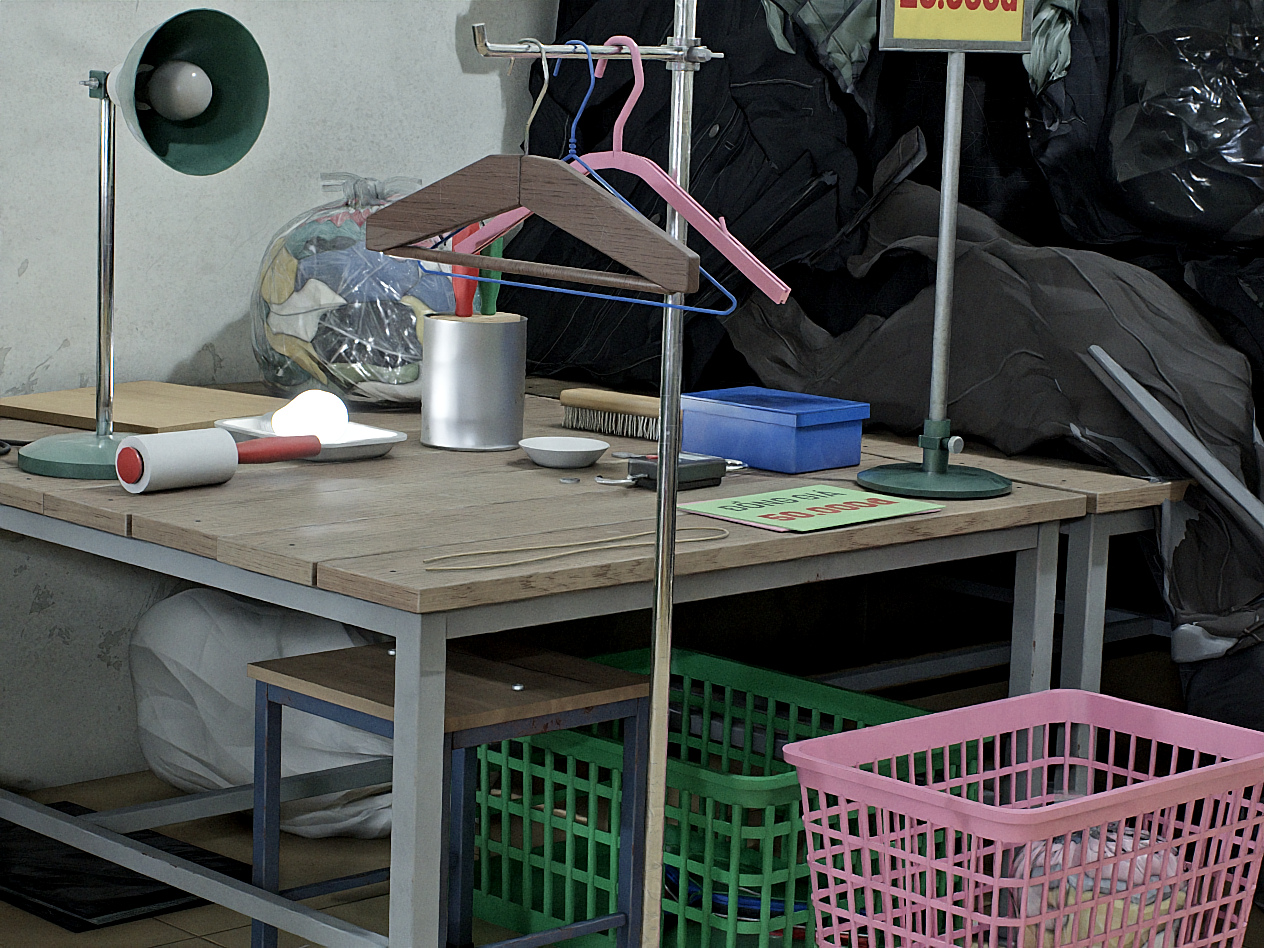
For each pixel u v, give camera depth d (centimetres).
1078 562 302.0
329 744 322.4
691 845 328.7
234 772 328.6
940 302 293.4
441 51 371.8
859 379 331.7
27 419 318.9
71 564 345.0
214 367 354.9
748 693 320.8
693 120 359.5
